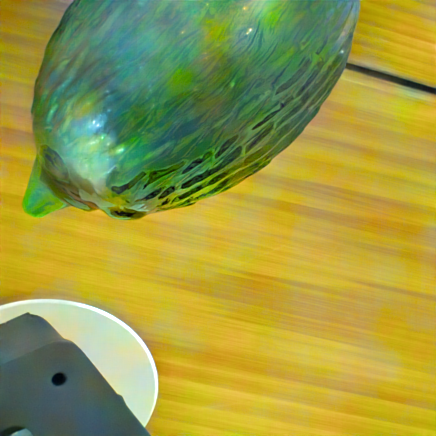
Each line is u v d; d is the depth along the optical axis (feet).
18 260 1.218
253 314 1.289
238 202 1.229
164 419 1.330
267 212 1.239
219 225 1.237
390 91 1.201
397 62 1.189
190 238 1.238
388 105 1.209
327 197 1.243
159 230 1.229
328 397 1.352
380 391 1.359
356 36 1.171
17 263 1.220
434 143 1.235
